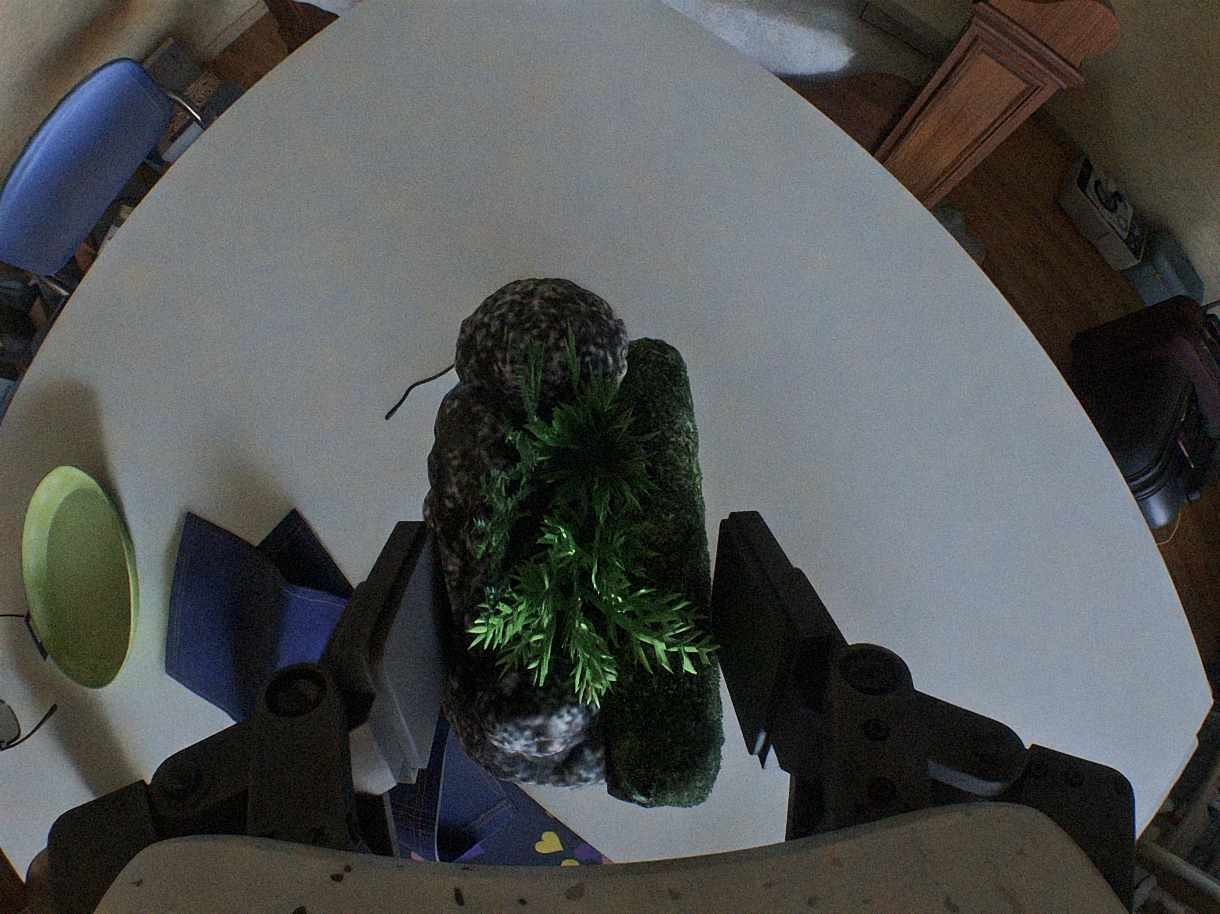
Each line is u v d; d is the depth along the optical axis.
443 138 0.367
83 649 0.319
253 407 0.346
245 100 0.373
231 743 0.053
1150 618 0.337
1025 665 0.334
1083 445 0.351
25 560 0.304
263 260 0.357
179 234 0.360
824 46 0.758
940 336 0.356
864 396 0.351
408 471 0.344
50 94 0.862
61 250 0.605
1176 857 0.750
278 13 1.097
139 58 1.094
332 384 0.348
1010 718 0.330
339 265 0.356
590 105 0.370
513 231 0.359
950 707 0.061
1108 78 0.988
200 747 0.051
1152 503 0.729
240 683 0.319
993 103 0.601
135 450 0.342
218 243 0.358
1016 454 0.349
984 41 0.506
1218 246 1.004
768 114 0.372
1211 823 0.784
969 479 0.347
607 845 0.321
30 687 0.316
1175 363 0.738
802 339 0.354
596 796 0.325
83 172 0.560
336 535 0.339
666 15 0.382
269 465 0.343
